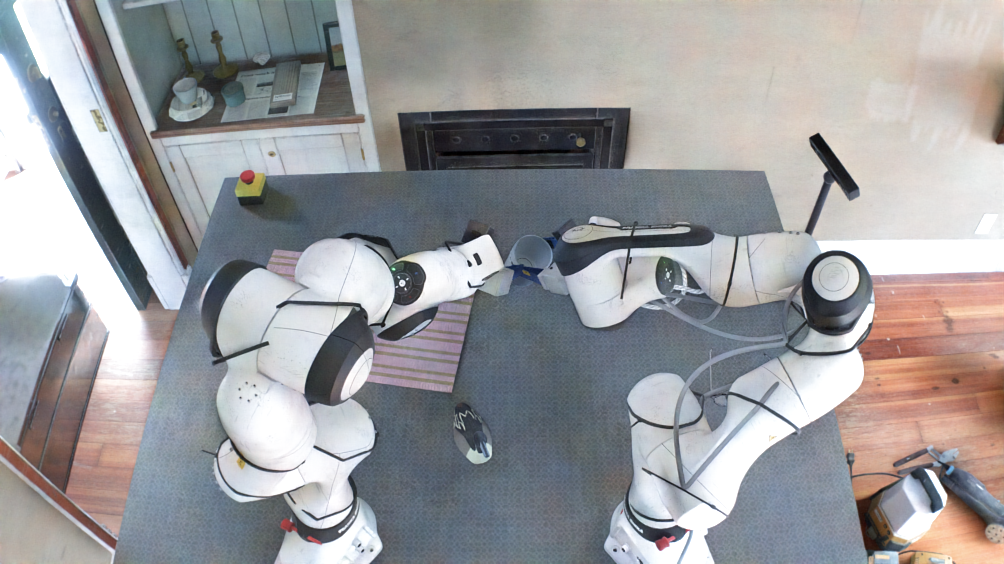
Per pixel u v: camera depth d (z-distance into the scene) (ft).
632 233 3.789
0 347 7.206
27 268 9.472
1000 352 8.371
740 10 6.295
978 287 9.058
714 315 4.104
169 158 7.481
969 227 8.603
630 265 4.086
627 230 3.863
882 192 8.120
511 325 5.416
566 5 6.278
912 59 6.623
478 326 5.414
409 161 7.682
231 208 6.225
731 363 5.180
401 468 4.710
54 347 7.411
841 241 8.778
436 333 5.361
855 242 8.768
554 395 5.045
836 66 6.747
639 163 7.772
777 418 3.289
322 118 7.152
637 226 3.879
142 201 7.469
